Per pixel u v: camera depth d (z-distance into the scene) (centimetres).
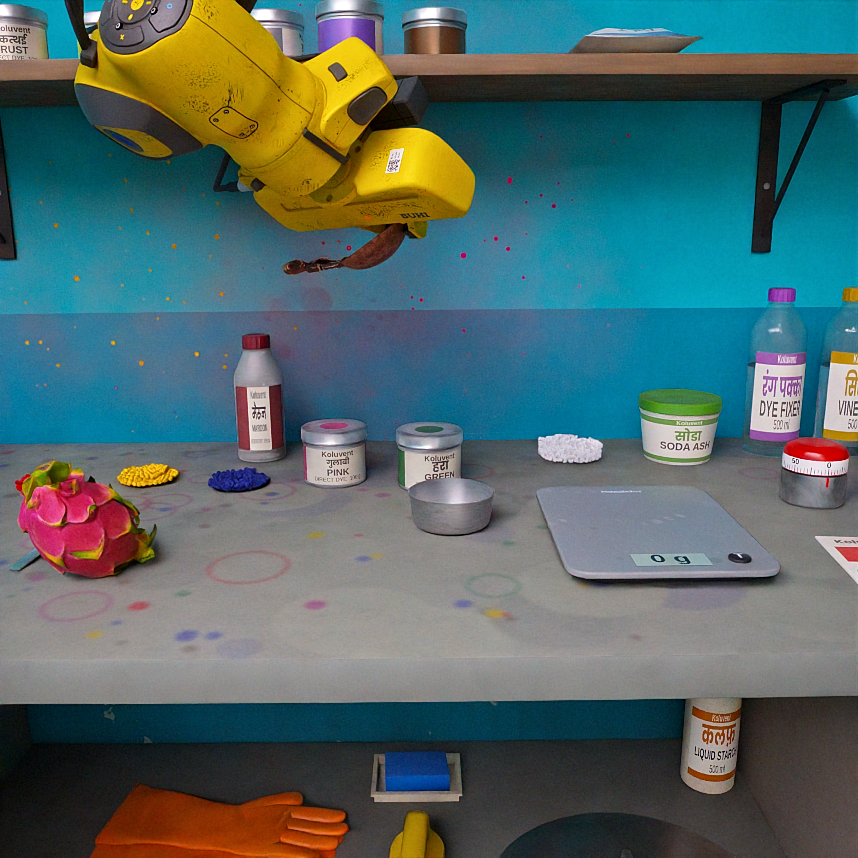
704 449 100.2
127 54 54.2
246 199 106.2
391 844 103.2
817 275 108.7
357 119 64.3
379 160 67.7
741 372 111.6
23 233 107.0
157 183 105.6
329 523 82.1
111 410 112.4
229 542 77.4
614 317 109.8
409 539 77.8
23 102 99.0
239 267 108.1
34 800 111.2
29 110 103.5
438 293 109.0
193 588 67.7
